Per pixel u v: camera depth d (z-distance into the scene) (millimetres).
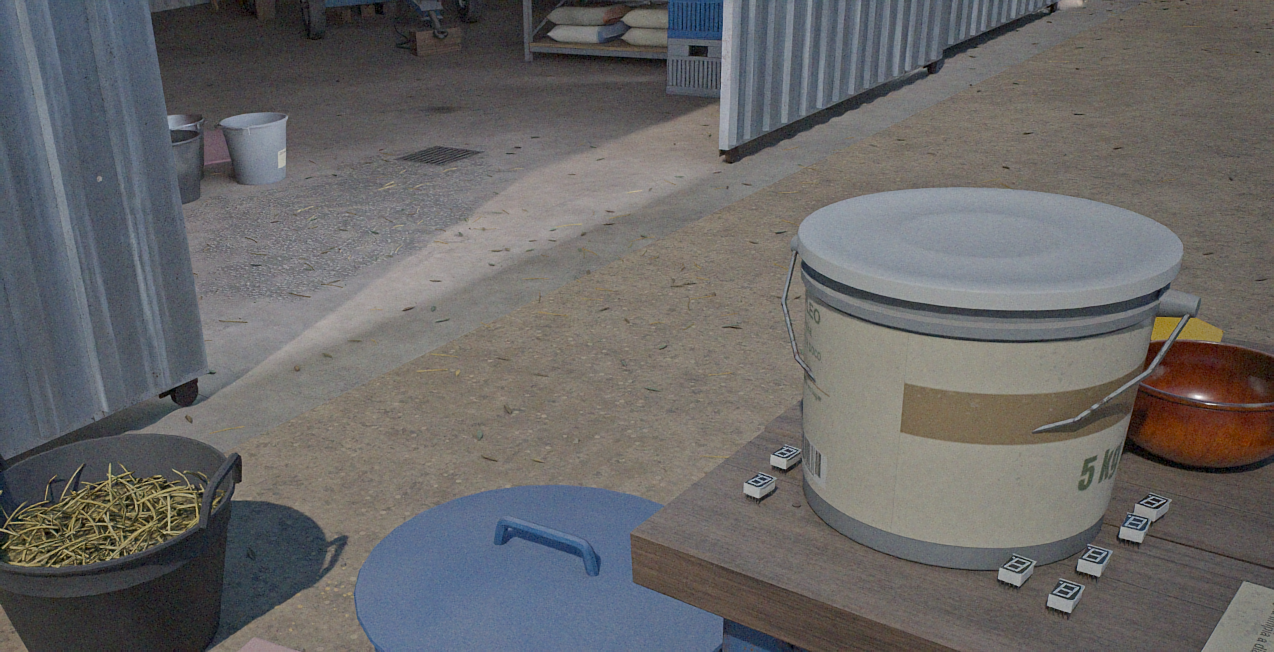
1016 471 685
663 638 1162
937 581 715
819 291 722
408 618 1225
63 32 2477
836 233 749
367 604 1265
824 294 716
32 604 1839
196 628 1976
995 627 671
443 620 1208
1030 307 633
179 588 1891
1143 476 808
